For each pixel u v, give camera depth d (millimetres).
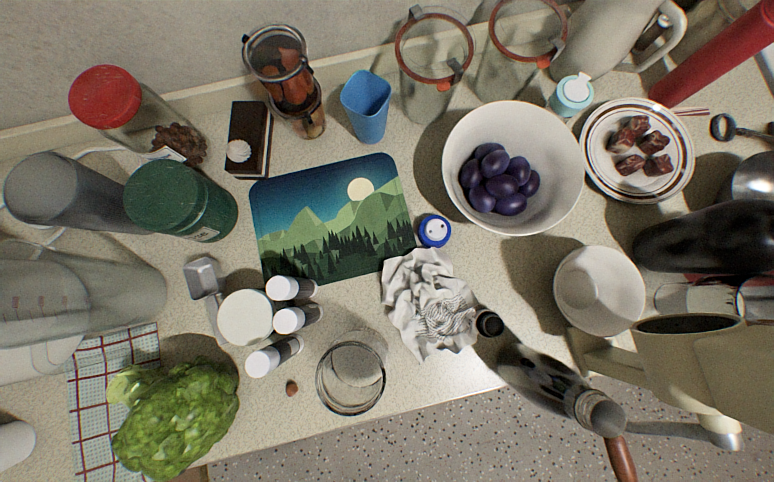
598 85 501
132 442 291
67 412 429
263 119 455
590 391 265
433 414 1228
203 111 486
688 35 473
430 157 484
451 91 501
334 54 460
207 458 419
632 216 467
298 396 431
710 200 470
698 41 465
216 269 437
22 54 350
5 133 440
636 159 448
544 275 454
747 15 357
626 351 395
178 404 322
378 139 471
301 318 340
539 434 1214
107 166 485
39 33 333
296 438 422
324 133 491
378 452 1208
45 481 416
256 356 320
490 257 459
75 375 433
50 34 337
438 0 413
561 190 410
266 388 433
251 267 459
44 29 331
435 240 436
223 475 1199
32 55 354
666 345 272
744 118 490
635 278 402
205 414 334
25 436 414
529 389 328
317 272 455
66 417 428
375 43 458
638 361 357
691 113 491
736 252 317
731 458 1197
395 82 504
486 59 509
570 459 1200
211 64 424
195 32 375
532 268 456
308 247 461
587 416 250
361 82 415
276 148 487
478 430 1218
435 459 1203
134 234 468
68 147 490
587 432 1215
